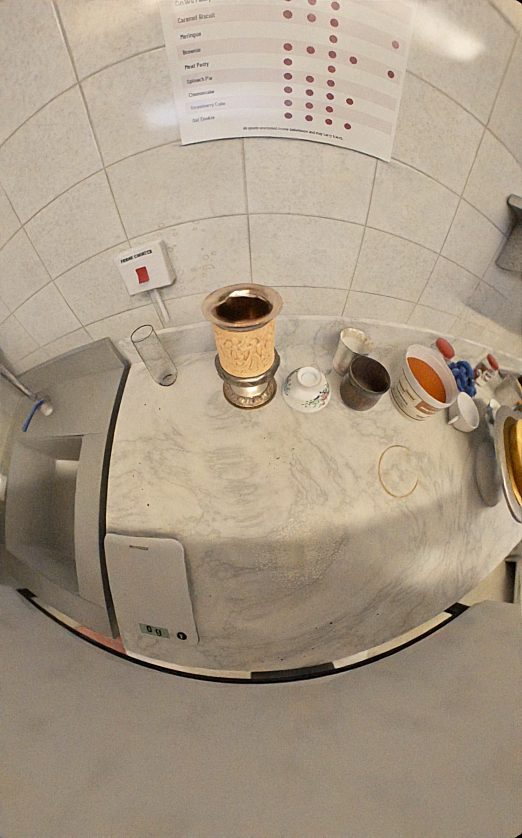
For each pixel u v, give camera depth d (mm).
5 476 334
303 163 123
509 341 333
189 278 314
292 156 113
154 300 344
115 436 392
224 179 151
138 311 360
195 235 238
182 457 368
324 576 265
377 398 332
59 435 401
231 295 265
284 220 222
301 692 120
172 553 278
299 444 369
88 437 394
